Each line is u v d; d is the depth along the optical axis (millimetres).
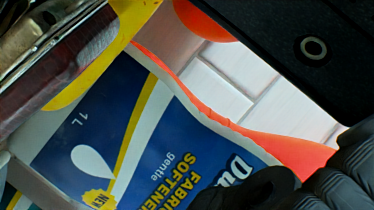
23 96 154
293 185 110
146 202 415
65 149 415
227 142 416
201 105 539
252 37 132
